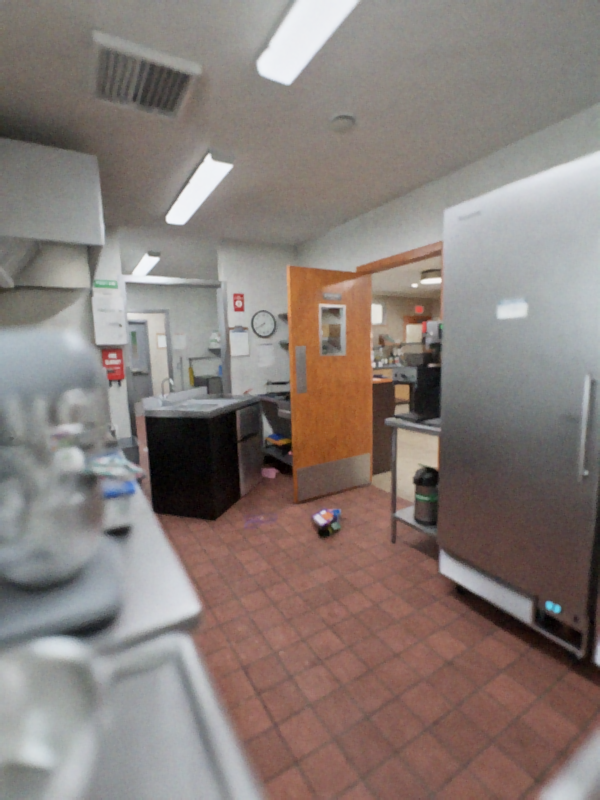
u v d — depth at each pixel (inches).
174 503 123.53
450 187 103.15
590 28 54.63
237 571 92.04
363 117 76.71
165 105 70.65
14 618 23.56
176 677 21.92
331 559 96.18
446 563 78.46
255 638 70.19
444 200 105.20
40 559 22.71
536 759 47.38
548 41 57.22
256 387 172.01
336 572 90.49
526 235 57.90
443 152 91.57
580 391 53.63
